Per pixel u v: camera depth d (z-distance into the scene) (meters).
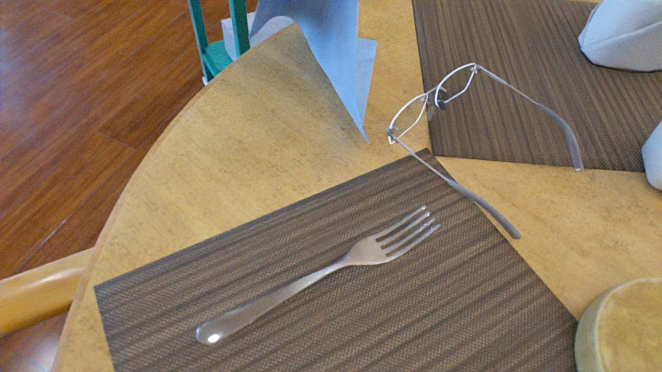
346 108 0.423
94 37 1.579
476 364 0.285
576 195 0.378
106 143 1.287
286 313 0.296
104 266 0.309
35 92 1.392
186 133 0.389
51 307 0.356
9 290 0.358
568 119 0.434
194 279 0.306
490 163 0.393
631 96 0.463
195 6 1.137
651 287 0.299
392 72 0.461
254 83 0.435
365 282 0.314
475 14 0.538
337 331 0.292
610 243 0.350
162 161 0.368
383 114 0.422
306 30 0.459
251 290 0.304
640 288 0.298
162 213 0.338
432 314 0.303
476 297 0.313
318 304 0.302
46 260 1.055
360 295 0.308
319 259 0.323
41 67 1.464
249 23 1.162
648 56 0.469
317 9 0.435
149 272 0.307
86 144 1.279
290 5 0.459
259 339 0.285
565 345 0.297
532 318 0.307
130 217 0.334
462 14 0.536
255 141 0.389
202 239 0.327
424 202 0.361
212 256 0.318
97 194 1.178
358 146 0.394
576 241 0.349
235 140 0.388
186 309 0.293
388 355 0.284
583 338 0.285
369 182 0.369
